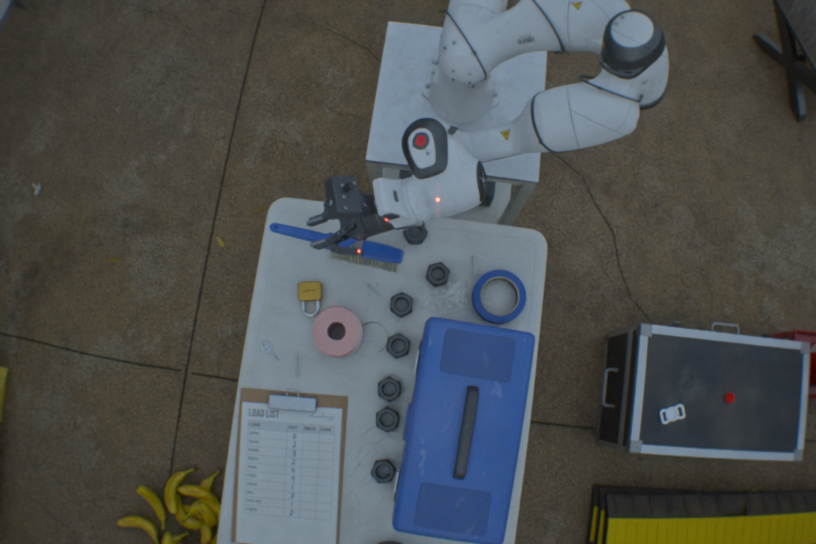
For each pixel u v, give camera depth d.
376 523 1.241
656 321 2.076
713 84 2.268
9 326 2.045
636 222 2.147
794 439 1.662
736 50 2.305
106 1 2.325
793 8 1.991
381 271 1.350
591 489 1.959
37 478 1.935
